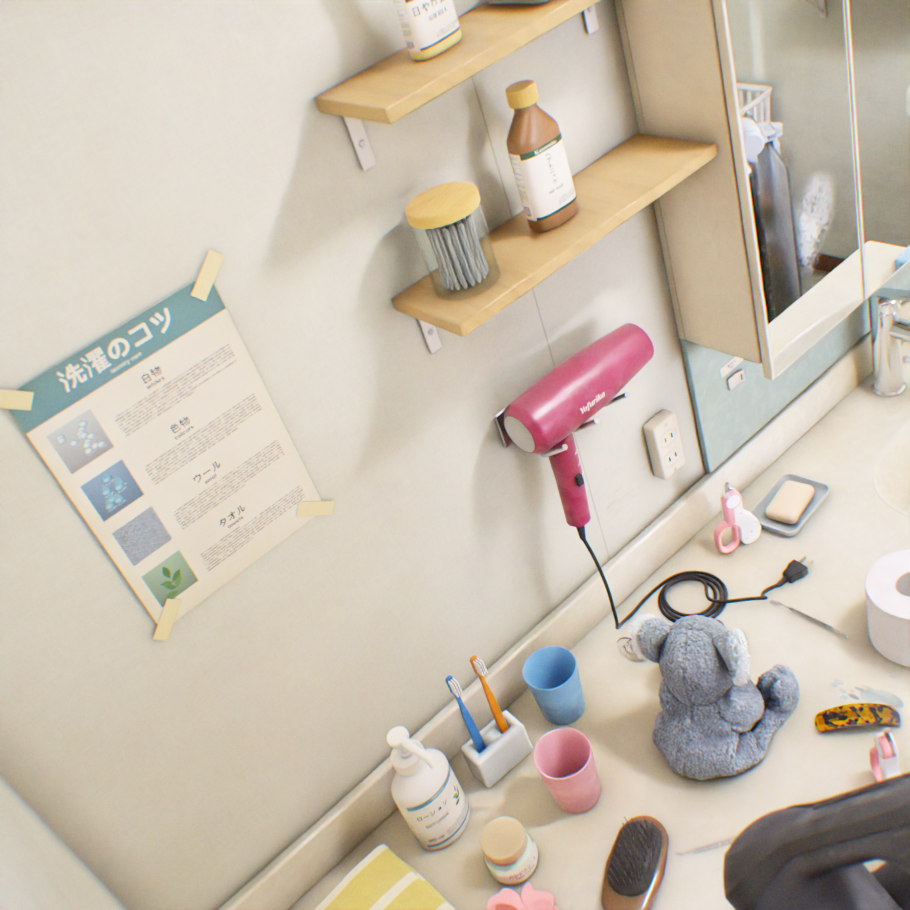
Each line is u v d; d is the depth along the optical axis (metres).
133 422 0.949
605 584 1.349
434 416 1.180
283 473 1.072
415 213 0.998
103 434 0.934
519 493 1.312
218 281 0.959
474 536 1.287
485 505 1.281
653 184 1.112
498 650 1.389
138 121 0.866
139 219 0.894
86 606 0.984
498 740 1.309
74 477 0.931
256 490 1.058
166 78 0.869
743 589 1.456
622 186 1.130
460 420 1.207
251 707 1.153
